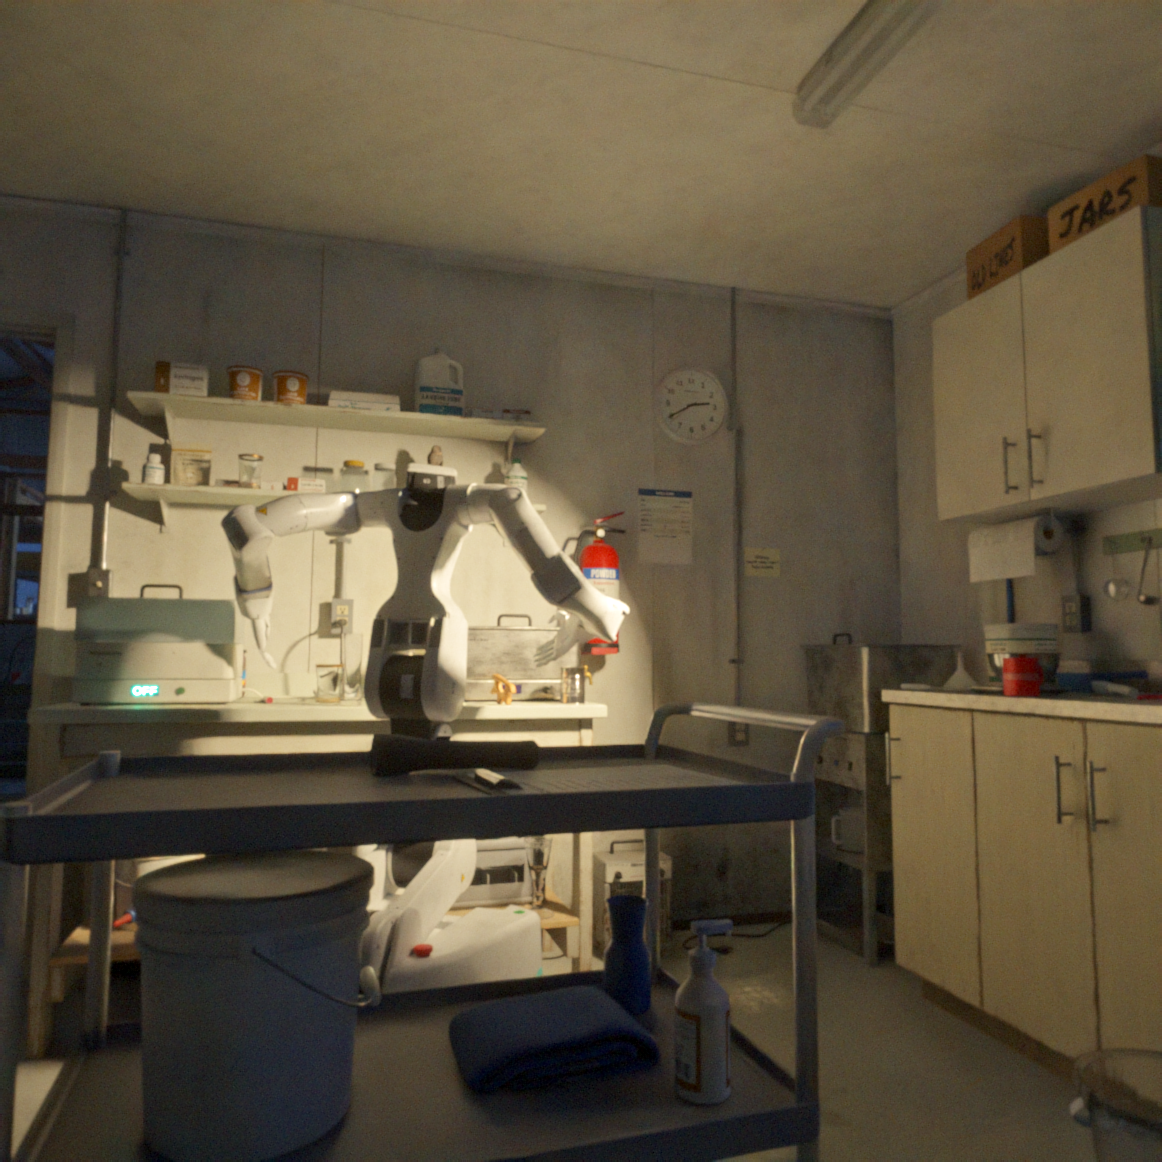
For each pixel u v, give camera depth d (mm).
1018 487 2541
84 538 2776
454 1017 1129
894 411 3629
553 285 3274
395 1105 972
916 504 3481
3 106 2332
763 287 3448
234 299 2962
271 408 2762
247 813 787
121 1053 1093
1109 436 2244
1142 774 1802
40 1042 2144
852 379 3588
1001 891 2169
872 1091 2009
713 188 2724
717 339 3438
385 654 2079
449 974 1787
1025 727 2112
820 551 3478
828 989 2632
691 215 2891
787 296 3515
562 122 2392
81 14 1994
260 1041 862
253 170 2638
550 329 3256
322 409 2791
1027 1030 2073
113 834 752
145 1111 889
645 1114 957
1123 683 2519
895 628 3539
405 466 3068
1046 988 2023
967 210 2843
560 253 3171
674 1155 886
